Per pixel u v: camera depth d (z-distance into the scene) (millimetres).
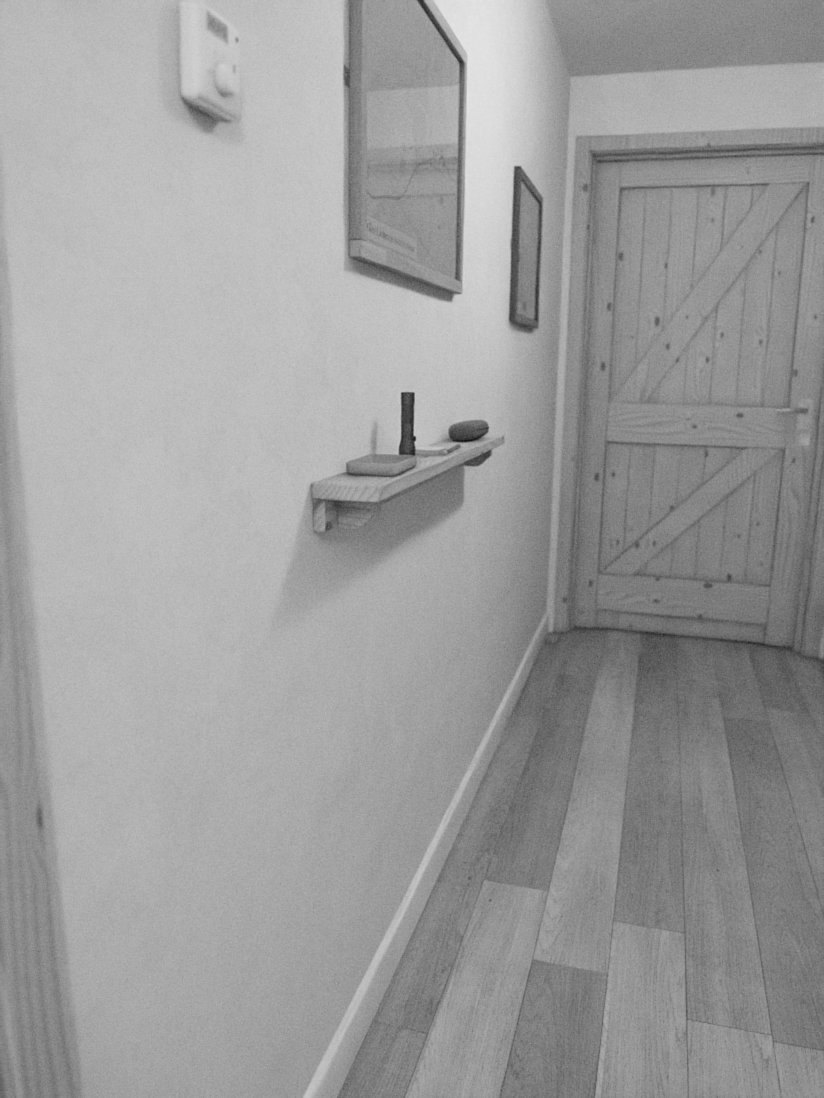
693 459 3567
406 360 1464
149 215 716
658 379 3526
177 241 760
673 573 3687
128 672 737
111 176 662
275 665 1034
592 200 3420
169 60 723
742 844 2092
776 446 3444
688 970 1643
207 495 847
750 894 1888
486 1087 1365
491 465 2280
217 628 887
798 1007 1541
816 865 2000
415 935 1743
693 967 1651
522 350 2637
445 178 1584
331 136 1077
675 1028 1494
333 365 1144
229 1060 982
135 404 719
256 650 980
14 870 590
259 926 1040
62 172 608
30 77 568
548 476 3492
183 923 858
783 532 3503
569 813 2237
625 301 3518
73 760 671
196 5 720
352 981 1422
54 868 656
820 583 3410
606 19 2737
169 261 750
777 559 3531
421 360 1554
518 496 2766
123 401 702
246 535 935
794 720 2846
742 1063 1413
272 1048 1105
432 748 1861
